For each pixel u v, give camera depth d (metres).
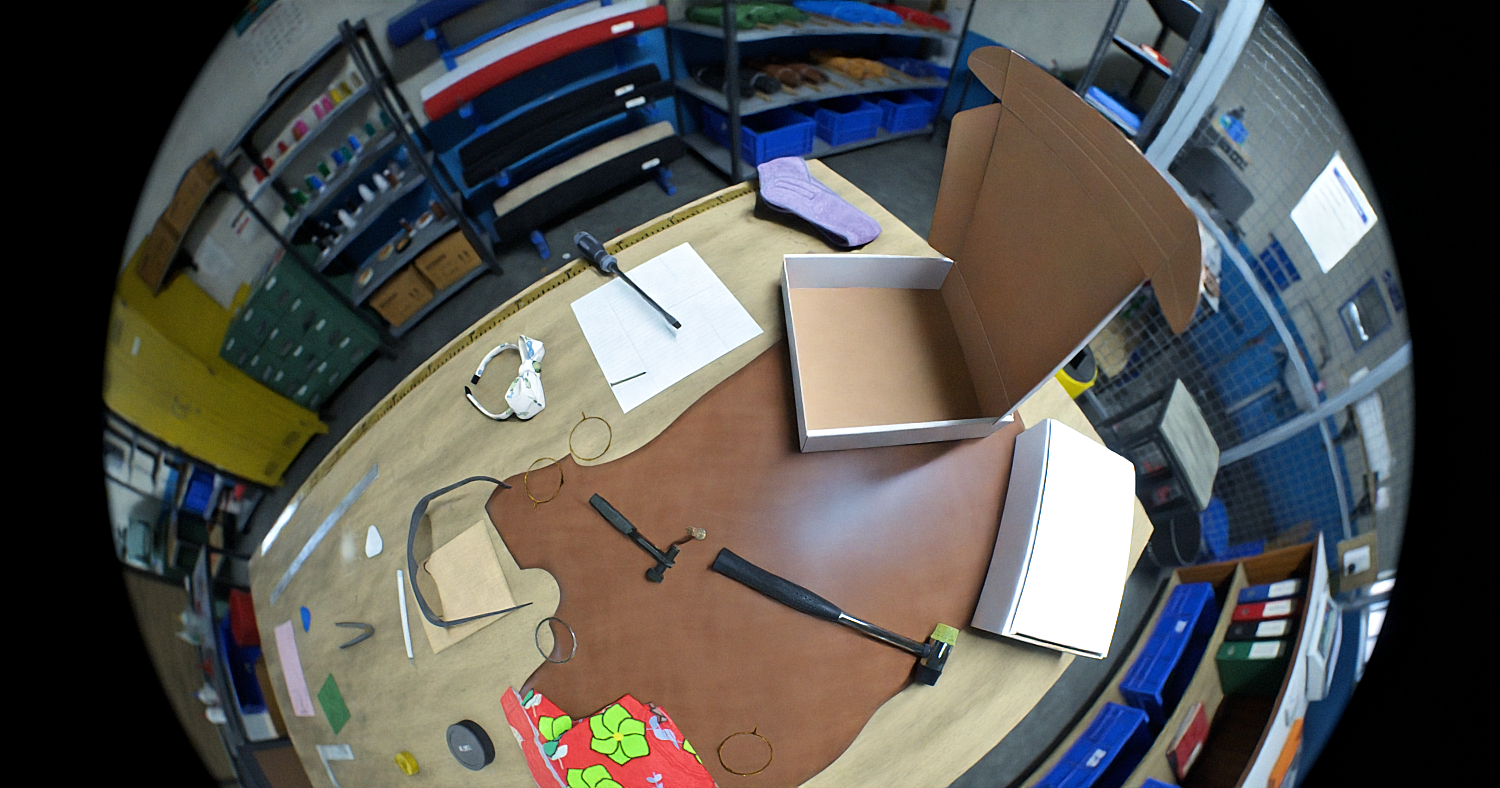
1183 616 0.755
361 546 0.363
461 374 0.474
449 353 0.488
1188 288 0.104
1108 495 0.319
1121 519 0.306
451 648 0.325
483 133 1.204
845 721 0.311
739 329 0.491
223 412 0.583
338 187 0.833
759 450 0.427
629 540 0.388
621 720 0.298
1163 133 0.457
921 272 0.486
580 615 0.354
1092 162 0.160
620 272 0.506
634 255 0.550
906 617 0.354
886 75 1.620
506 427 0.441
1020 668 0.320
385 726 0.253
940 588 0.364
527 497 0.404
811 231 0.567
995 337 0.391
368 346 1.301
